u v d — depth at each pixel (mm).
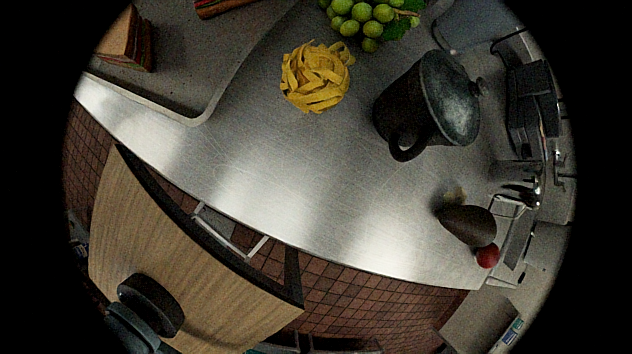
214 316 205
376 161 164
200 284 196
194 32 110
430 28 164
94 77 61
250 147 140
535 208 119
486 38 101
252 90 135
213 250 210
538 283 618
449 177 188
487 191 217
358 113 155
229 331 213
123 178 155
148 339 92
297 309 231
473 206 161
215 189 138
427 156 177
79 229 447
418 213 182
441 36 150
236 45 123
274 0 122
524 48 136
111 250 151
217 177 137
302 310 233
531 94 149
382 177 167
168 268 183
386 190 169
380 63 154
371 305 1295
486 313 1080
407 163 171
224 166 137
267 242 1051
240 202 143
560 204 315
